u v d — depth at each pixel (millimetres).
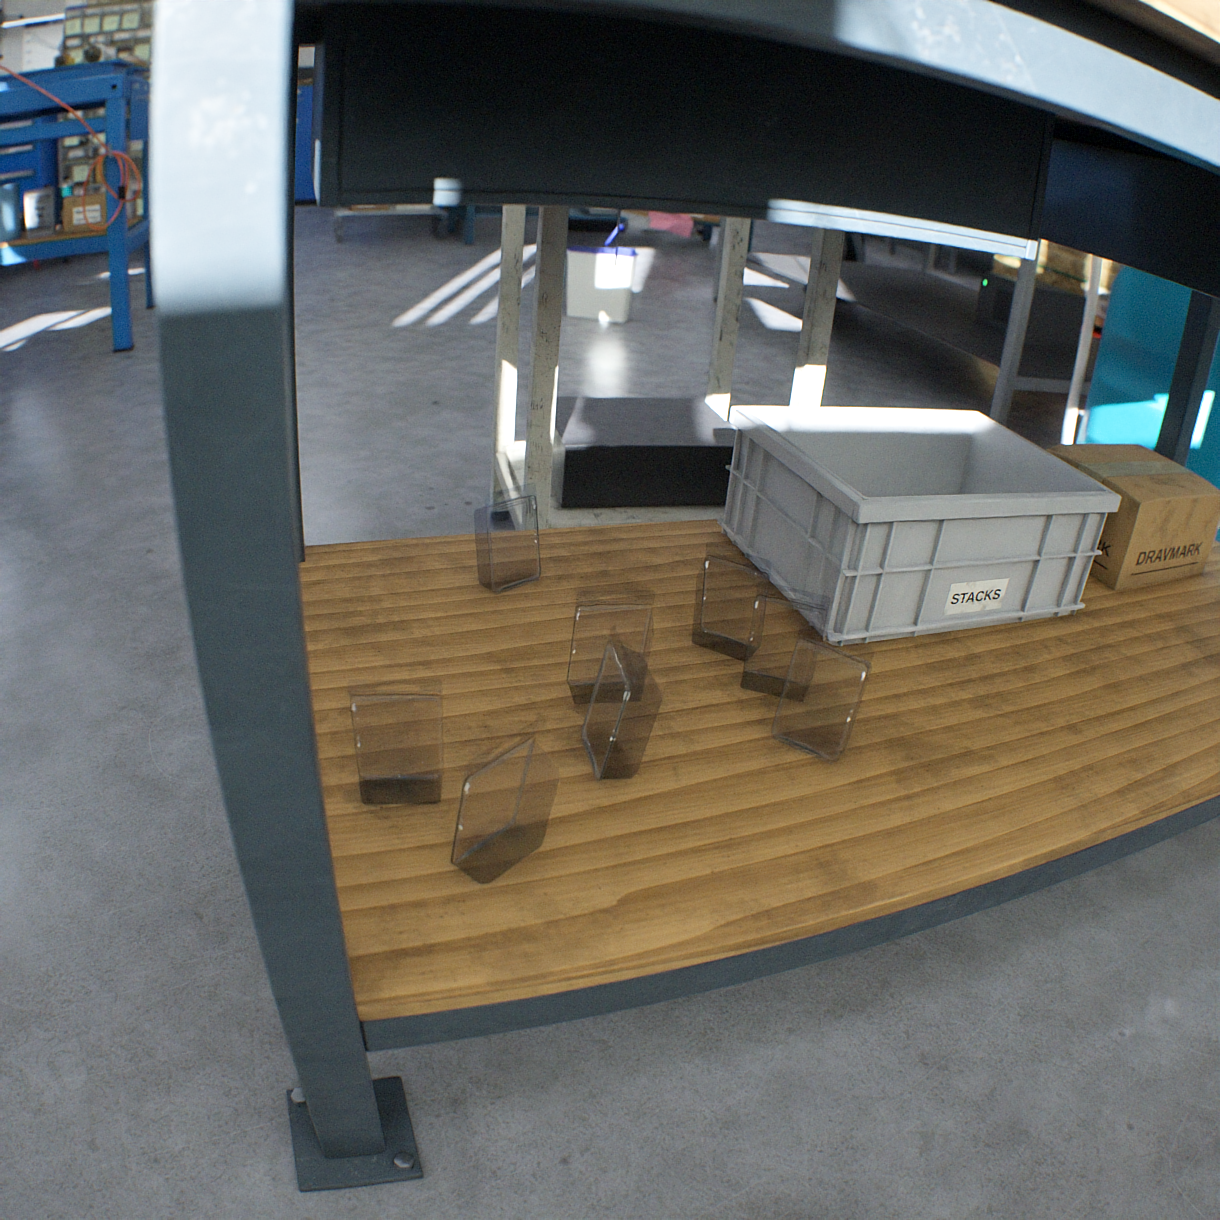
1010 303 2698
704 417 1504
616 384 2538
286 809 429
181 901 841
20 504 1637
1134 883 926
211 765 1032
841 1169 632
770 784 748
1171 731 835
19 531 1531
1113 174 855
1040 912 893
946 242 599
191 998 739
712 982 616
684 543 1145
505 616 960
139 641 1248
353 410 2207
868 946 658
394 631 919
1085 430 1901
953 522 916
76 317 3198
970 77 348
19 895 806
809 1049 745
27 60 6141
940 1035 754
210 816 956
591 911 616
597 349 2888
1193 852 968
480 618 953
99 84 2250
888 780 758
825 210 564
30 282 4035
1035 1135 644
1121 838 723
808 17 316
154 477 1782
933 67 344
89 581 1388
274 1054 701
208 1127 623
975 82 362
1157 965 810
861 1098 696
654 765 763
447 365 2612
